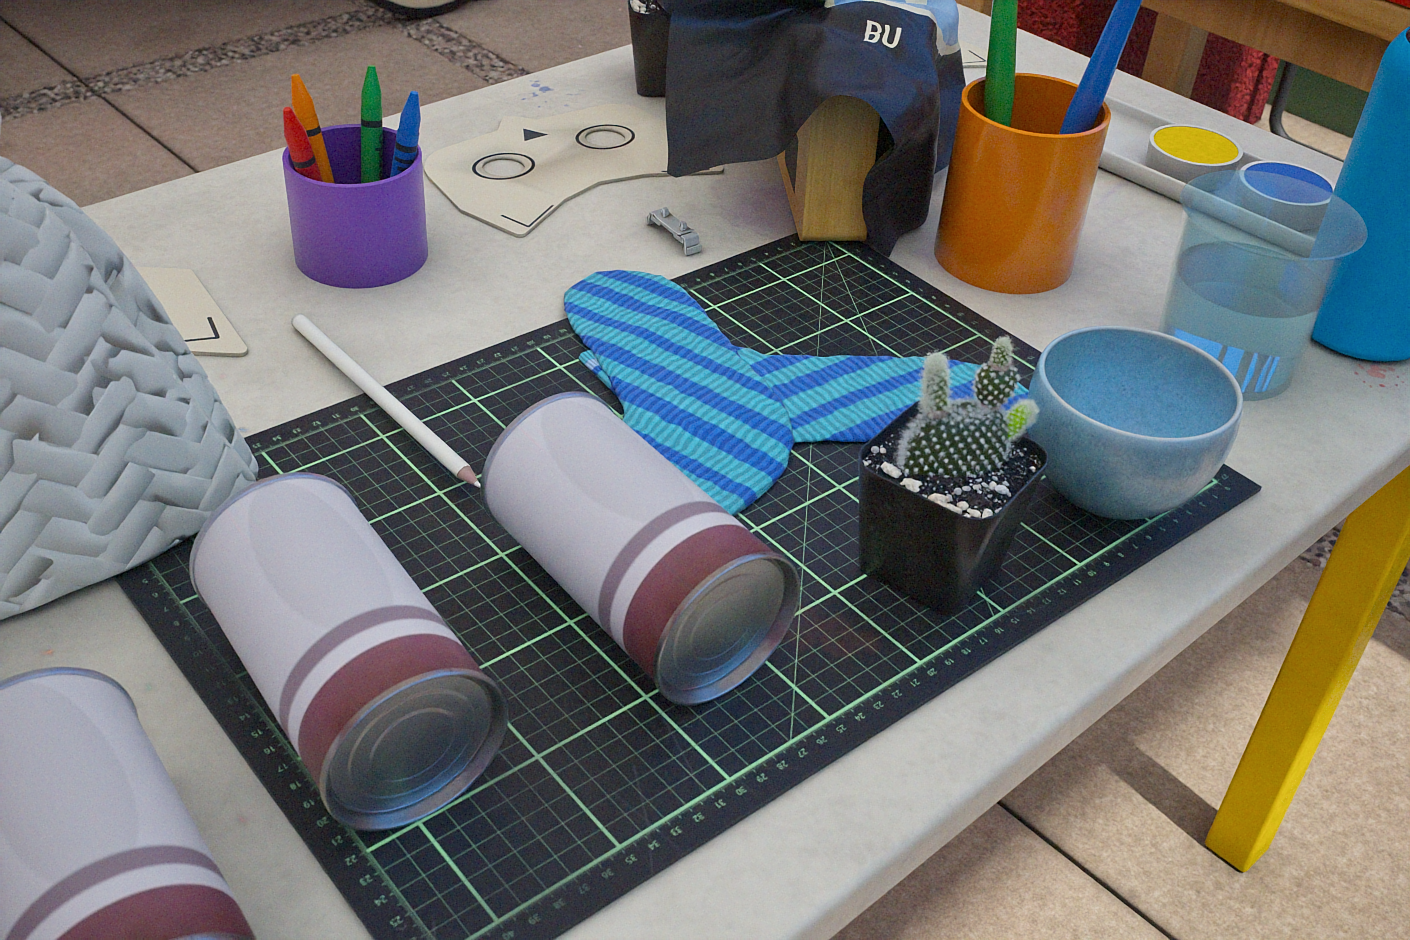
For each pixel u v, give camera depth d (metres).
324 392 0.714
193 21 2.427
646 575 0.536
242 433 0.685
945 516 0.575
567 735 0.550
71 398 0.546
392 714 0.483
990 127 0.774
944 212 0.830
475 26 2.480
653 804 0.528
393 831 0.512
